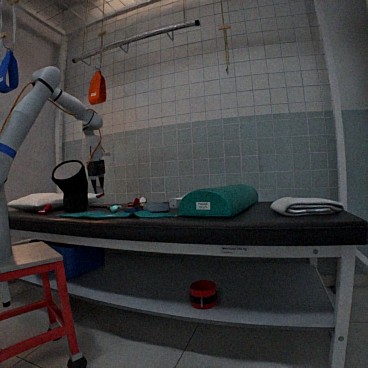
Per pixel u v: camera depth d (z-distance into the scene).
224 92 1.475
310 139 1.329
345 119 1.256
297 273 1.088
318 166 1.322
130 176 1.710
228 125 1.478
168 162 1.613
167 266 1.309
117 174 1.744
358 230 0.583
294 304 0.806
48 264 0.683
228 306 0.841
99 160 1.114
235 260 1.498
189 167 1.568
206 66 1.432
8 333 0.917
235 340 0.924
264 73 1.324
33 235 1.001
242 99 1.442
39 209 1.116
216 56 1.478
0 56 1.067
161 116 1.616
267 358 0.790
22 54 1.557
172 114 1.590
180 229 0.744
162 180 1.632
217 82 1.486
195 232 0.729
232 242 0.695
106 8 1.747
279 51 1.352
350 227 0.588
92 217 0.889
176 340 0.945
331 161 1.296
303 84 1.266
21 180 1.623
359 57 1.200
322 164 1.314
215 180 1.519
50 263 0.688
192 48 1.526
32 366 0.738
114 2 1.720
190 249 0.759
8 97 1.482
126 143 1.710
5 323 0.991
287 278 1.044
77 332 0.976
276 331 0.956
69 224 0.891
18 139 0.700
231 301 0.878
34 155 1.743
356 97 1.226
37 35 1.668
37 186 1.771
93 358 0.808
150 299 0.920
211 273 1.180
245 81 1.430
